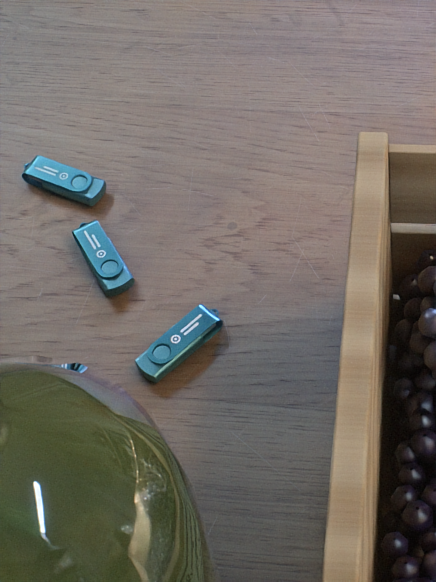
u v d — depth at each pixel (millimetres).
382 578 745
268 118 965
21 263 893
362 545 620
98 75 994
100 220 913
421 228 816
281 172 936
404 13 1027
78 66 1000
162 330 860
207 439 813
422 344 722
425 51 1002
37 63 1003
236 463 803
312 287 878
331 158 942
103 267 877
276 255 894
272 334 857
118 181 933
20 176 938
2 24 1028
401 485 768
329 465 801
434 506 722
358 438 641
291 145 950
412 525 714
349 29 1017
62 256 896
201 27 1022
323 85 984
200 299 874
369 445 655
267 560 766
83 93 983
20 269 890
